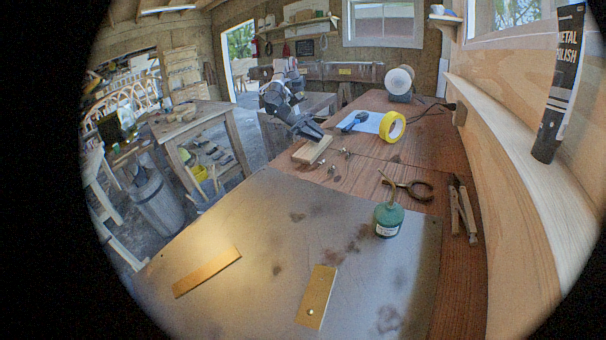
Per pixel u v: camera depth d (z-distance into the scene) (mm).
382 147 616
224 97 4190
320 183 455
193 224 281
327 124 807
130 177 847
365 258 263
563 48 72
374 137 684
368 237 303
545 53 140
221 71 3807
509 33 266
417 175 471
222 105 1385
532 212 75
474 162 452
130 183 643
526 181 97
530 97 194
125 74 3416
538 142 117
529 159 122
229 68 3802
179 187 1463
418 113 927
